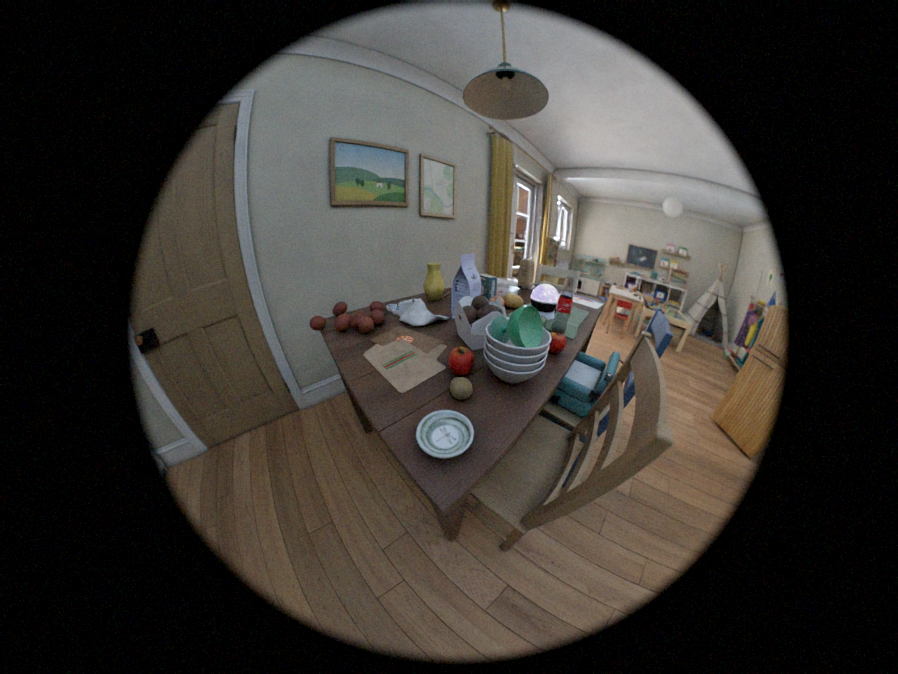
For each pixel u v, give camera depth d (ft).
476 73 2.643
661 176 4.929
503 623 0.861
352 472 2.718
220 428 2.326
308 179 2.549
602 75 1.776
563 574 1.315
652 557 1.050
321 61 1.359
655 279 10.490
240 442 2.560
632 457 0.525
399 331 2.243
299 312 3.321
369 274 4.203
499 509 1.329
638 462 0.501
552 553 1.615
